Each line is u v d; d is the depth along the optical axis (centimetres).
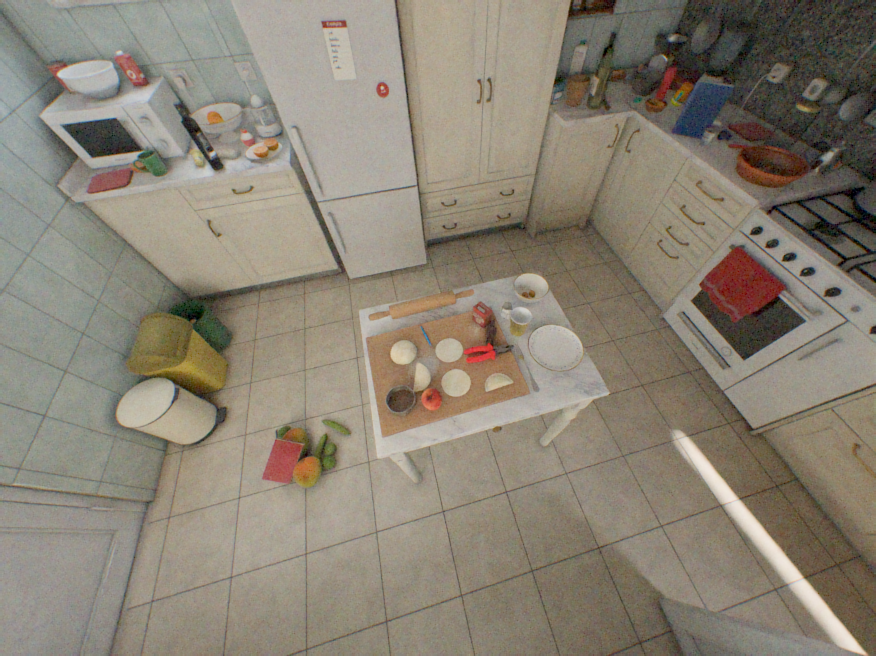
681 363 195.4
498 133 195.9
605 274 238.1
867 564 138.9
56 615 114.7
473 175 214.3
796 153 154.1
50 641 111.5
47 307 131.5
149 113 151.5
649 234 206.0
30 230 131.9
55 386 127.7
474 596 135.6
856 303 117.8
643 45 218.7
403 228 211.0
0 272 118.7
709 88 154.3
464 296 125.0
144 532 151.2
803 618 129.6
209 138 181.9
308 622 132.0
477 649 126.5
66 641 115.7
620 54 219.5
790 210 142.1
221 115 180.9
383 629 130.3
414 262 238.2
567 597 134.8
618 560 141.5
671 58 205.8
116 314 161.9
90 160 160.1
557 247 255.7
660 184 189.4
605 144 208.3
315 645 128.2
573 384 106.5
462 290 130.8
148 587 139.6
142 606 136.0
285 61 129.9
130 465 150.7
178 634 130.8
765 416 159.9
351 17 124.6
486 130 192.4
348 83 141.1
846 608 131.0
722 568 139.2
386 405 98.3
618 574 138.8
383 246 218.7
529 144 207.4
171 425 154.5
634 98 200.1
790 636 81.7
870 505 128.7
